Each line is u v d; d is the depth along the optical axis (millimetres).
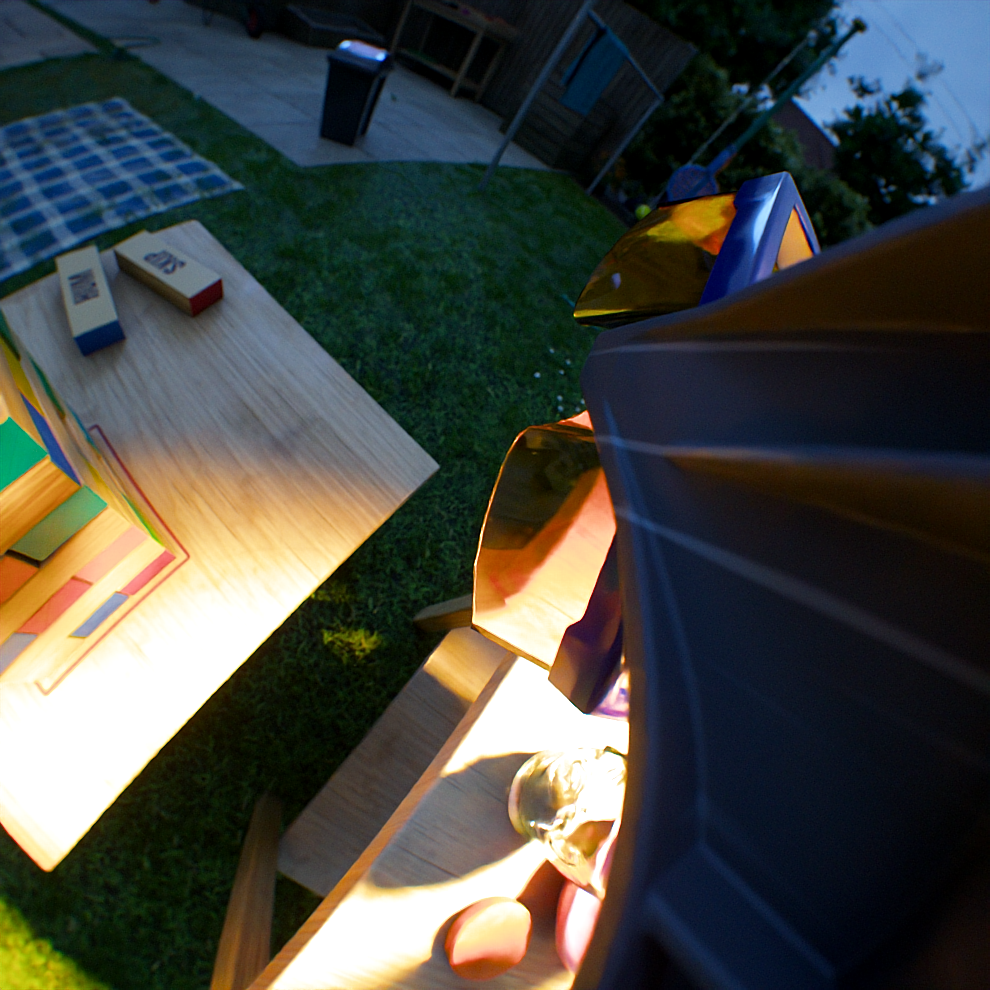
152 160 847
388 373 998
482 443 1059
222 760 497
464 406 1061
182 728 485
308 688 626
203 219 880
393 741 528
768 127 2084
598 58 1231
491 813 176
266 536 336
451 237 1414
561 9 2015
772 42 3673
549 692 224
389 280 1133
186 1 1728
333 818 434
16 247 518
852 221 2123
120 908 276
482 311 1309
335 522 376
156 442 308
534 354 1349
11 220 509
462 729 199
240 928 180
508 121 2636
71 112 691
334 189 1231
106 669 218
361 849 429
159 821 392
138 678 231
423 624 731
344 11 2220
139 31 1139
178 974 259
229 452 345
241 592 306
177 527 295
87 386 280
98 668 214
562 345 1470
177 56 1188
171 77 1076
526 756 200
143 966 236
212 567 300
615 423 56
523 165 2468
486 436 1076
